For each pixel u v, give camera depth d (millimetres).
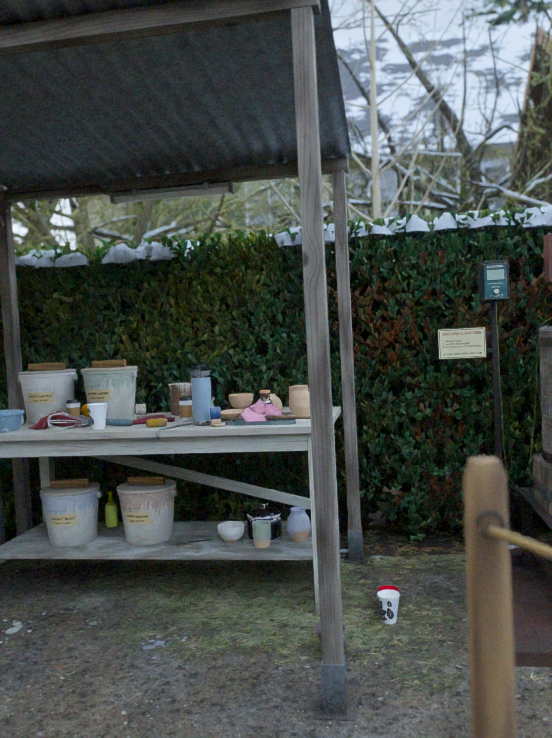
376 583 2933
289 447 2623
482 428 3389
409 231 3334
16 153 2998
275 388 3494
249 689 2091
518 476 3371
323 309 1874
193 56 2245
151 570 3232
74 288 3712
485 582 957
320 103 2637
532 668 2132
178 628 2570
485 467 954
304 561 3273
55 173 3307
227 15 1878
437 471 3376
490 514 934
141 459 3367
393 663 2210
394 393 3578
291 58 2269
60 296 3745
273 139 2969
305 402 2791
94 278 3601
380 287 3357
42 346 3696
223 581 3054
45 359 3709
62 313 3672
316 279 1873
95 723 1945
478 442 3324
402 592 2816
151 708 2010
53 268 3681
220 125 2778
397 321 3356
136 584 3072
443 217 3310
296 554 2706
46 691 2143
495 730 963
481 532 937
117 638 2509
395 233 3367
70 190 3394
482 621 962
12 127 2720
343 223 3177
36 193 3425
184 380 3577
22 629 2635
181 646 2415
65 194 3399
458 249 3308
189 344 3536
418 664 2195
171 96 2519
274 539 2907
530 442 3288
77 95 2460
